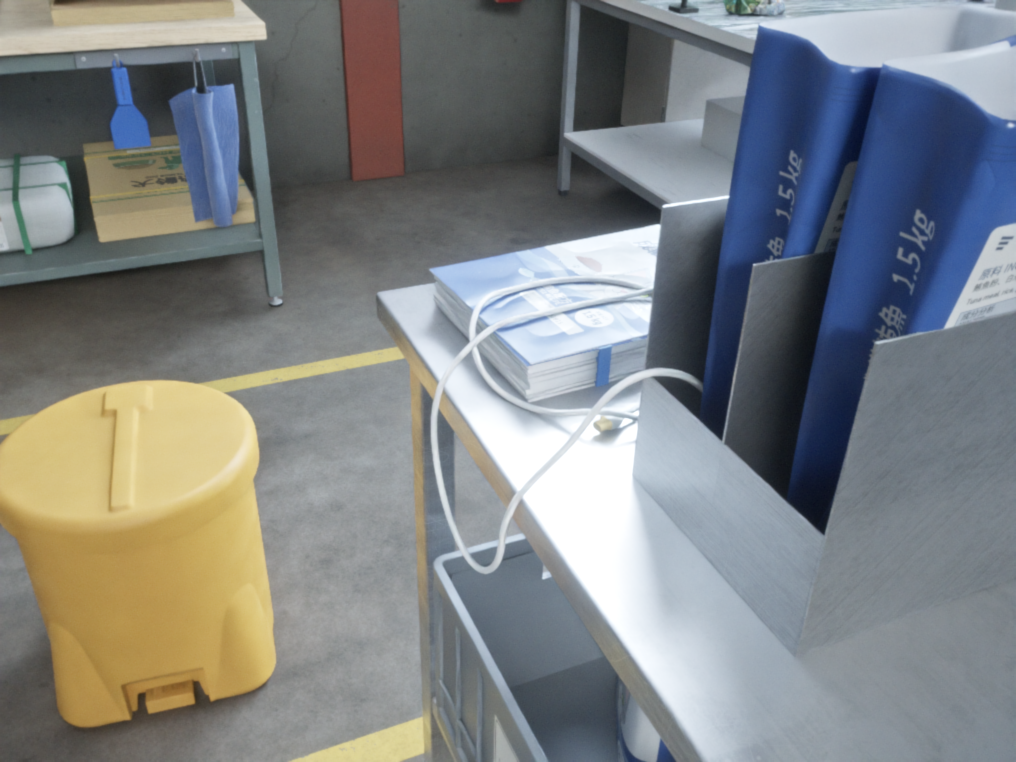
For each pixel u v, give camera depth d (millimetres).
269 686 1445
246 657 1397
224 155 2270
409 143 3463
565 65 3113
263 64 3120
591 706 1164
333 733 1374
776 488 611
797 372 563
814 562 508
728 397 627
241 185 2581
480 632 1111
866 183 460
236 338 2390
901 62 452
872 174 456
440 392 787
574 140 3155
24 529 1186
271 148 3267
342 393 2176
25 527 1182
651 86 3521
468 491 1872
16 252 2333
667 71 3409
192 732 1370
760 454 587
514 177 3497
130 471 1243
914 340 443
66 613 1275
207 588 1308
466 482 1897
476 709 971
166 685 1410
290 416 2089
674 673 531
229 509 1299
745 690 521
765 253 567
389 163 3438
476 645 924
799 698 517
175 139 2923
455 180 3454
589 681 1197
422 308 914
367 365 2288
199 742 1356
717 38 2320
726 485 574
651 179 2823
